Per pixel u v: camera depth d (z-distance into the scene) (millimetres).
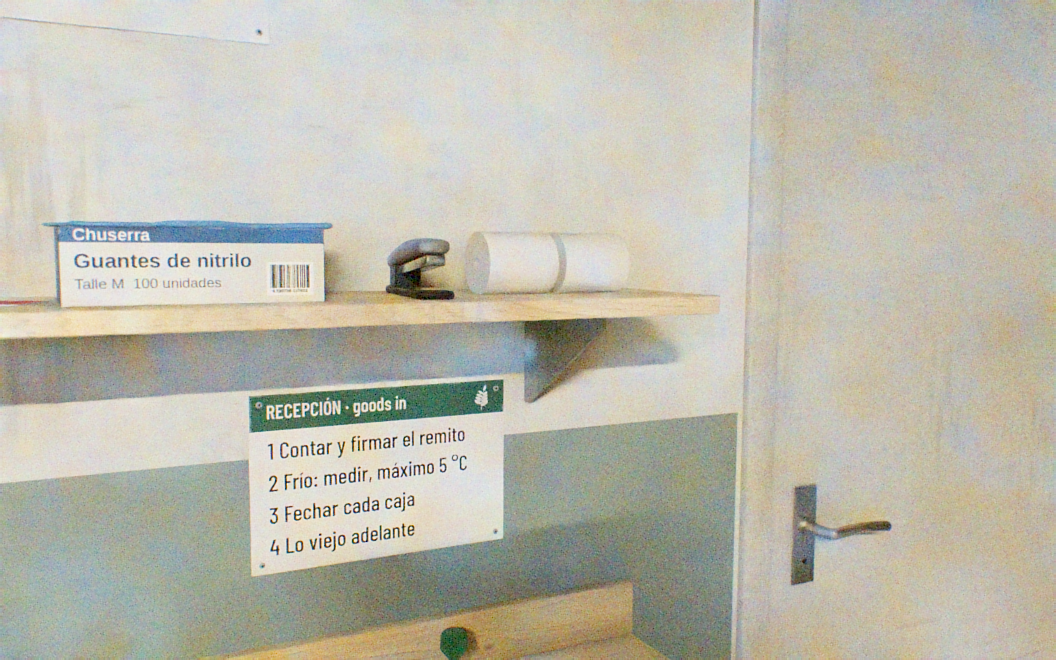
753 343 1315
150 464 976
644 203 1228
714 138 1270
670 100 1232
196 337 986
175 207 965
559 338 1085
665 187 1241
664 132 1232
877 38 1393
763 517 1353
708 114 1262
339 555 1076
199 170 973
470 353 1132
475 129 1110
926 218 1474
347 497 1074
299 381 1040
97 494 954
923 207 1469
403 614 1121
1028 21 1543
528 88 1137
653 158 1228
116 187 938
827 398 1411
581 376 1207
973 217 1524
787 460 1385
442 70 1085
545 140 1153
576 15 1158
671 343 1268
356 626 1095
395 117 1064
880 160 1418
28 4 887
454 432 1128
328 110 1028
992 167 1534
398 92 1063
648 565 1281
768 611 1394
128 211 945
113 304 788
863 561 1477
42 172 907
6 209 896
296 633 1063
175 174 963
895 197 1439
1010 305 1585
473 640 1146
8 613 927
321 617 1075
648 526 1276
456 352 1124
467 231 1117
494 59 1113
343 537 1076
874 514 1479
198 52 962
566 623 1206
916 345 1489
